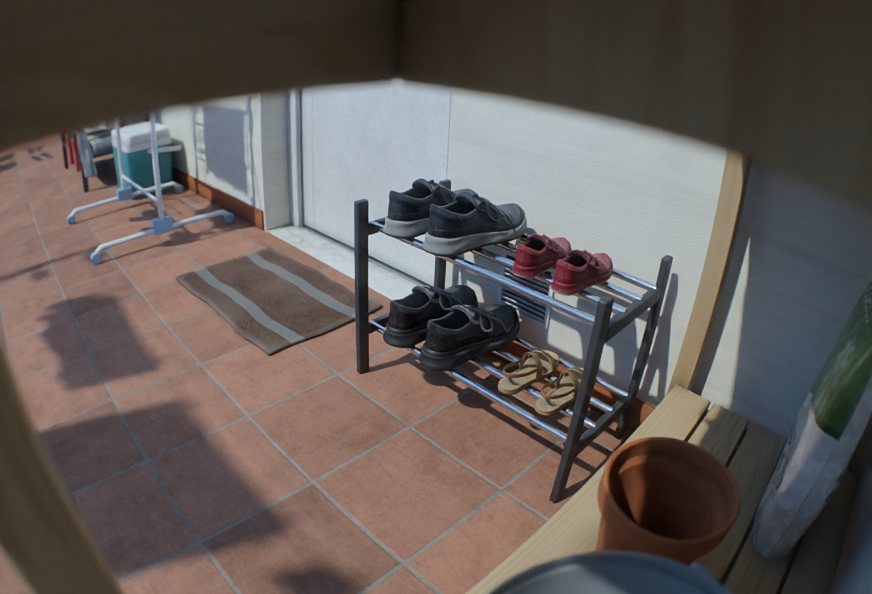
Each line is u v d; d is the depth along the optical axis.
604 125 0.982
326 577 0.791
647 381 1.082
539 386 1.280
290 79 0.200
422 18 0.215
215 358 1.322
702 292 0.868
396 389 1.254
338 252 1.936
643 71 0.156
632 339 1.083
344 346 1.404
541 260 0.939
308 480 0.985
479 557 0.842
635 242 1.014
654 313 0.964
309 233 2.091
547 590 0.373
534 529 0.897
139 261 1.825
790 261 0.784
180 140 2.567
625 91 0.164
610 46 0.162
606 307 0.760
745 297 0.870
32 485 0.155
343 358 1.356
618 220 1.028
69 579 0.175
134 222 2.189
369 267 1.833
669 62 0.149
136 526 0.828
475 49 0.202
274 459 1.028
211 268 1.762
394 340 1.163
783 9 0.114
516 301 1.287
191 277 1.697
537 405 0.986
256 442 1.066
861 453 0.680
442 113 1.459
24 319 1.418
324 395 1.221
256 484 0.963
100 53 0.143
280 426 1.117
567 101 0.181
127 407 1.119
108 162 3.264
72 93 0.141
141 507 0.870
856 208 0.662
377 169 1.729
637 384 1.043
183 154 2.580
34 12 0.119
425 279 1.722
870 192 0.112
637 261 1.023
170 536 0.823
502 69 0.196
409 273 1.769
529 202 1.175
